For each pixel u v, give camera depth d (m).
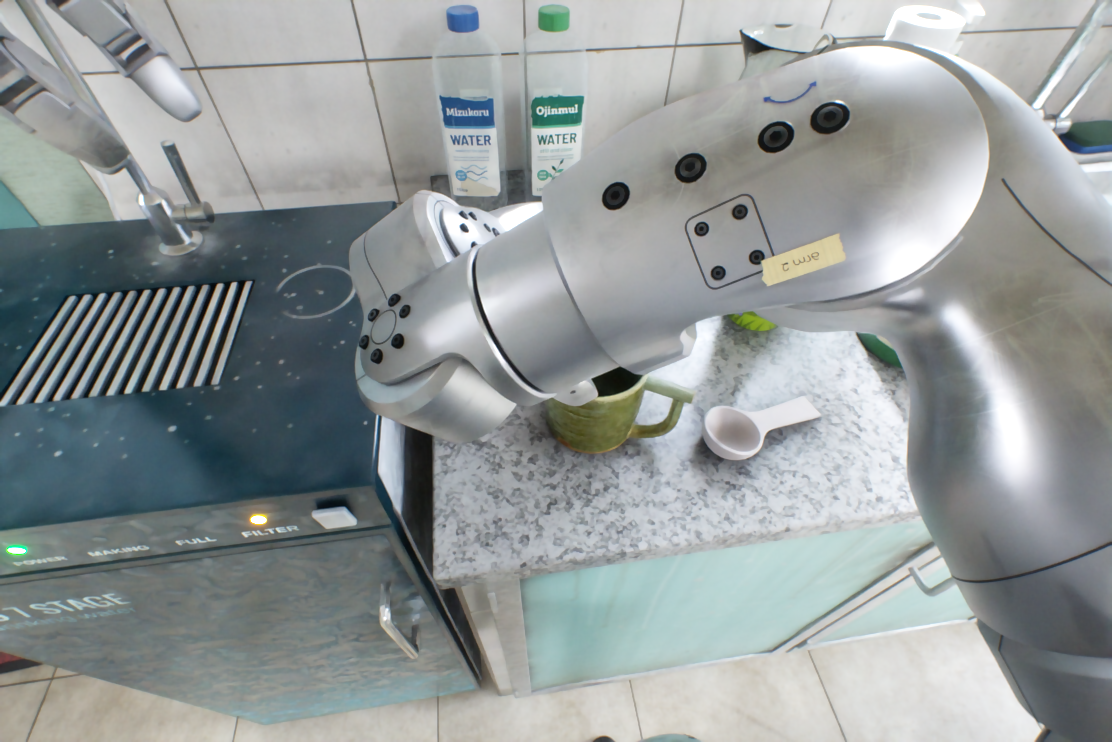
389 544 0.448
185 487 0.360
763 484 0.455
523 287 0.154
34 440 0.384
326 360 0.435
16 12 0.564
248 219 0.563
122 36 0.289
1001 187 0.113
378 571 0.490
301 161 0.730
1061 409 0.102
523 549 0.417
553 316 0.152
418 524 0.535
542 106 0.607
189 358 0.436
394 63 0.653
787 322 0.161
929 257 0.115
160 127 0.671
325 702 0.911
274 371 0.427
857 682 1.092
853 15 0.687
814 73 0.124
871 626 0.973
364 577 0.497
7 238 0.539
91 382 0.469
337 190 0.770
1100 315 0.103
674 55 0.694
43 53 0.595
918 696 1.076
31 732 1.027
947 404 0.119
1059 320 0.105
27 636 0.490
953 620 1.058
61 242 0.535
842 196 0.116
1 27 0.222
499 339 0.159
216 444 0.382
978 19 0.604
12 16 0.566
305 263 0.516
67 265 0.512
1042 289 0.108
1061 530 0.101
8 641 0.492
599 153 0.147
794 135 0.120
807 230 0.120
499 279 0.158
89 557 0.390
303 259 0.520
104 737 1.023
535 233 0.156
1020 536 0.106
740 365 0.543
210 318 0.468
